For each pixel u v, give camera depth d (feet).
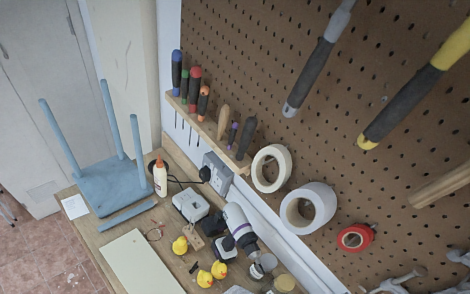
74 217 2.745
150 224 2.769
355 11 0.979
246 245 1.956
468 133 0.896
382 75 1.012
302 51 1.218
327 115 1.276
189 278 2.537
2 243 5.746
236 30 1.459
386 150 1.137
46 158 4.777
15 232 5.879
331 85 1.188
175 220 2.808
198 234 2.752
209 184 2.747
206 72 1.846
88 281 5.497
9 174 4.616
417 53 0.898
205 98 1.851
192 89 1.886
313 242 1.834
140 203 2.875
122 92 3.177
